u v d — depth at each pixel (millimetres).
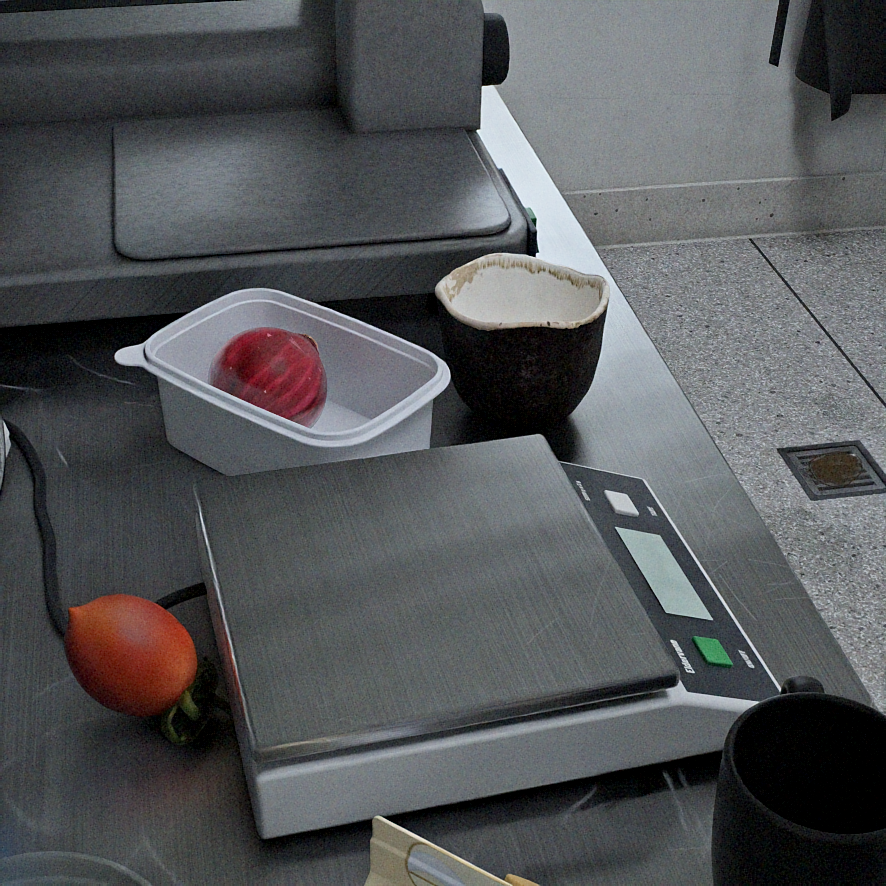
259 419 875
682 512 911
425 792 690
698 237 3282
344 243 1043
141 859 682
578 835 698
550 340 919
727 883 613
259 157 1158
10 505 907
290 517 785
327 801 676
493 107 1463
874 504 2473
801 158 3234
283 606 725
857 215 3329
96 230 1061
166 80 1231
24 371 1037
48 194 1111
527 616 722
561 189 3165
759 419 2685
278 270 1037
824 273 3166
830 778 649
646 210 3219
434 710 667
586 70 3024
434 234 1053
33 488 922
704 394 2753
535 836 697
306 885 671
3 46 1206
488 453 837
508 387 938
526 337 914
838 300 3066
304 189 1109
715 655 741
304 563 753
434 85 1189
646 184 3197
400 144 1183
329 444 854
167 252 1022
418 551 763
